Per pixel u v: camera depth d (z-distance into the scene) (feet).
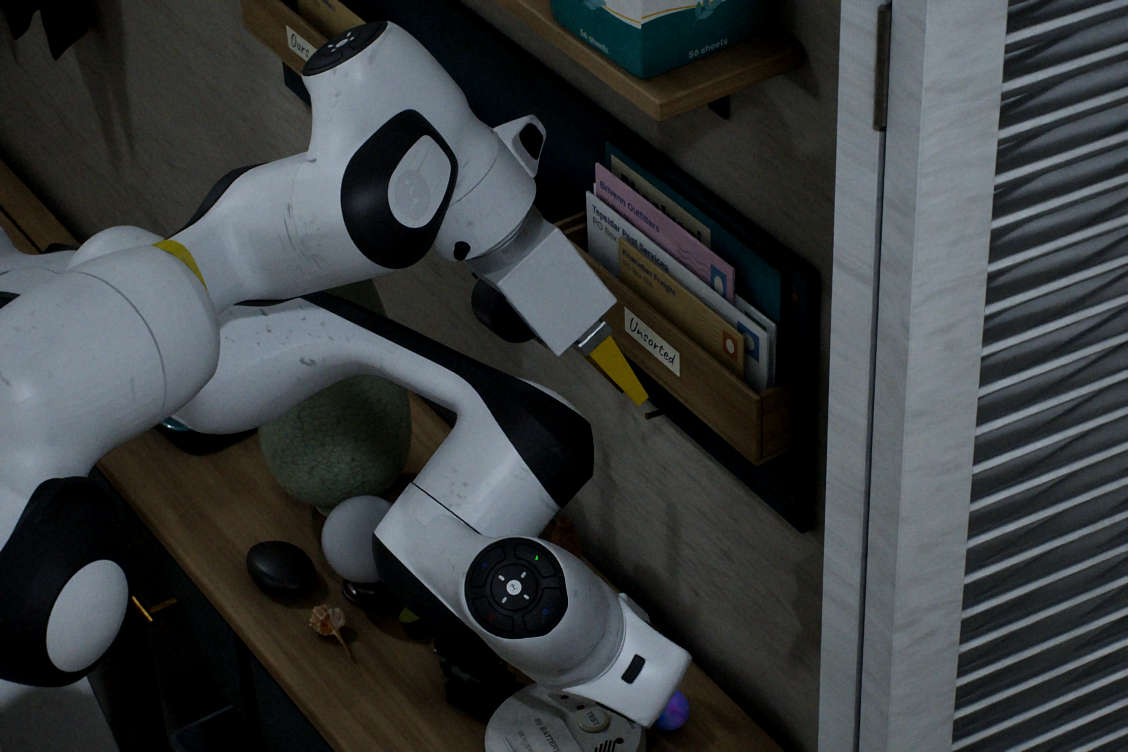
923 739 4.582
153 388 5.047
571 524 7.135
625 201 6.666
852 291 4.085
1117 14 3.885
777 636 7.067
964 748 4.967
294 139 8.719
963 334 4.041
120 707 10.477
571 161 6.960
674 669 6.080
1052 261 4.377
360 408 7.566
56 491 4.808
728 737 7.183
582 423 5.991
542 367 7.711
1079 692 4.759
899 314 3.990
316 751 7.452
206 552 7.882
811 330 6.251
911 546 4.268
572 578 5.726
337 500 7.749
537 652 5.741
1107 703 4.856
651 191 6.607
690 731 7.207
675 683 6.084
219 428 6.207
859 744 4.647
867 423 4.214
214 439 8.314
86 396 4.916
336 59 5.739
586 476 6.002
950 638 4.457
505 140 6.077
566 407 5.969
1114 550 4.573
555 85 6.884
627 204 6.663
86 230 11.182
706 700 7.300
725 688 7.470
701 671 7.392
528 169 6.065
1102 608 5.113
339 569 7.532
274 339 6.109
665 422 7.157
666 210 6.577
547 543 5.744
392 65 5.753
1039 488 4.685
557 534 7.146
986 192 3.889
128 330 5.002
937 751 4.623
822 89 5.859
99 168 10.690
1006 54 3.990
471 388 6.011
